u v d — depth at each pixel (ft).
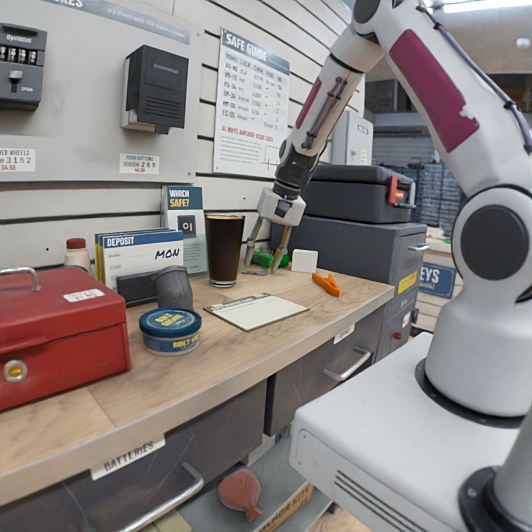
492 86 0.862
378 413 0.915
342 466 0.789
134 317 1.590
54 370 0.873
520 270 0.755
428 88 1.033
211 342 1.390
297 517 2.719
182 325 1.277
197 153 2.615
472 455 0.698
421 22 1.058
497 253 0.807
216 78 2.577
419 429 0.828
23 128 1.528
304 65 3.443
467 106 0.891
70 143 1.769
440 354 1.001
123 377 1.053
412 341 1.436
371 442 0.788
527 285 0.750
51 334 0.849
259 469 2.286
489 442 0.736
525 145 0.795
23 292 0.991
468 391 0.874
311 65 3.543
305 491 2.768
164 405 0.930
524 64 6.276
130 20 1.822
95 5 1.614
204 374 1.130
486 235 0.838
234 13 2.551
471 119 0.881
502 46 5.789
